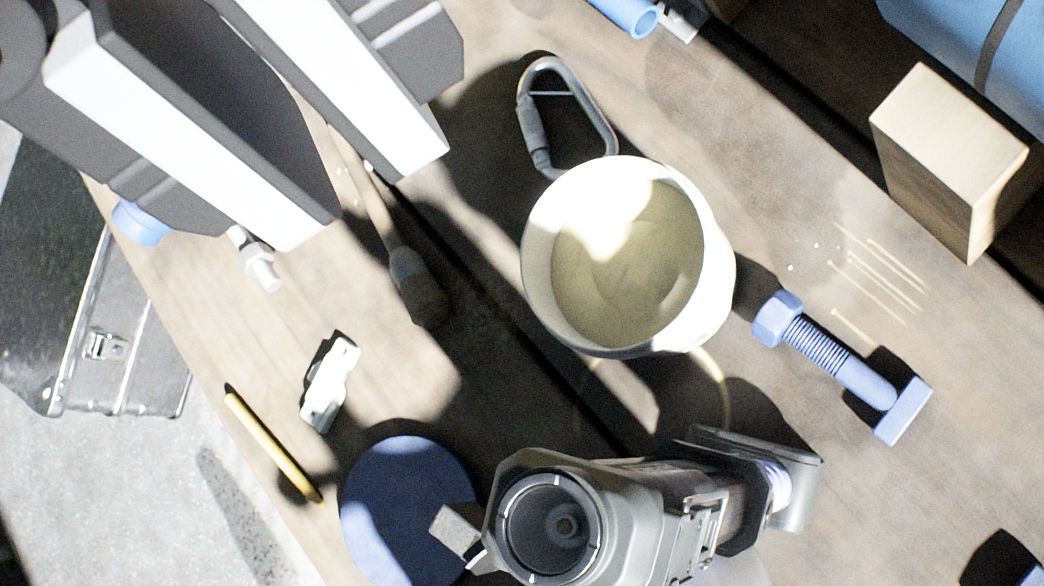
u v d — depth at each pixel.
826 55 0.597
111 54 0.061
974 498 0.505
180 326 0.830
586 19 0.689
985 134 0.396
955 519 0.508
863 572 0.528
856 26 0.591
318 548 0.714
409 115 0.081
